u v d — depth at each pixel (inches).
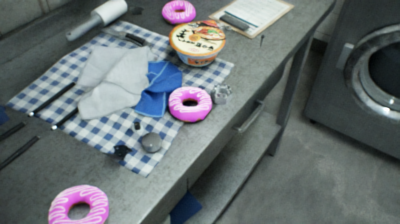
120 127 32.68
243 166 59.22
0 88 35.62
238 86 36.86
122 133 32.21
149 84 35.93
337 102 69.50
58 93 34.73
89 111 33.65
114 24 43.46
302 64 55.06
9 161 29.60
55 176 29.13
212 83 36.98
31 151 30.72
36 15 40.15
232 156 60.51
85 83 36.34
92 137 31.79
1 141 31.35
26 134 31.92
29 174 29.21
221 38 37.79
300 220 63.87
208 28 38.94
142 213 27.13
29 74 37.11
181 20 42.98
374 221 64.36
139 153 30.76
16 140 31.46
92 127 32.57
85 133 32.08
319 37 93.17
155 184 28.82
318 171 70.88
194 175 36.39
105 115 33.54
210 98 35.58
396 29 54.19
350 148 74.96
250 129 64.66
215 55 37.50
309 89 86.63
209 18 45.06
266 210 64.90
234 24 43.31
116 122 33.07
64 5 41.50
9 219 26.69
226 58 39.87
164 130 32.55
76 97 35.08
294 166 71.49
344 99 68.19
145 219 27.11
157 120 33.37
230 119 33.92
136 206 27.50
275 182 68.87
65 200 26.20
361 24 58.05
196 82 37.03
